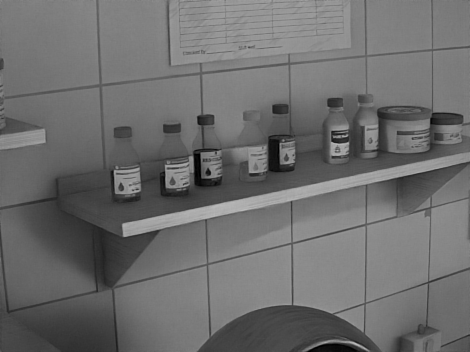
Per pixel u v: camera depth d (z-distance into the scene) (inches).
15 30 57.93
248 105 69.66
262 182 63.68
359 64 75.50
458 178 85.07
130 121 64.04
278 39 70.08
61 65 60.27
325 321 55.90
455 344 89.11
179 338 69.49
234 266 71.40
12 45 57.99
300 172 66.27
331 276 77.55
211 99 67.64
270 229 72.86
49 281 62.34
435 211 83.89
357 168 67.03
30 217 60.76
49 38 59.42
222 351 53.28
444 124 74.18
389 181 79.71
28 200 60.49
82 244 63.40
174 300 68.66
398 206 80.59
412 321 84.63
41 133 49.48
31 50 58.83
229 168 68.08
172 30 64.58
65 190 61.40
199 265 69.53
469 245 87.68
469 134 85.02
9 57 58.01
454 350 89.19
